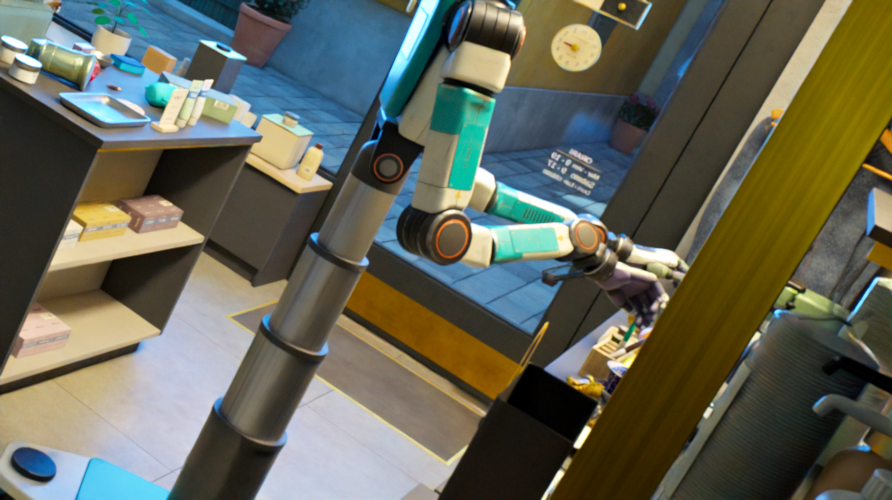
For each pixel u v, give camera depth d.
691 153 4.297
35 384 3.399
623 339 2.387
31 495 2.484
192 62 5.059
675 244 4.329
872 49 0.450
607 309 4.453
